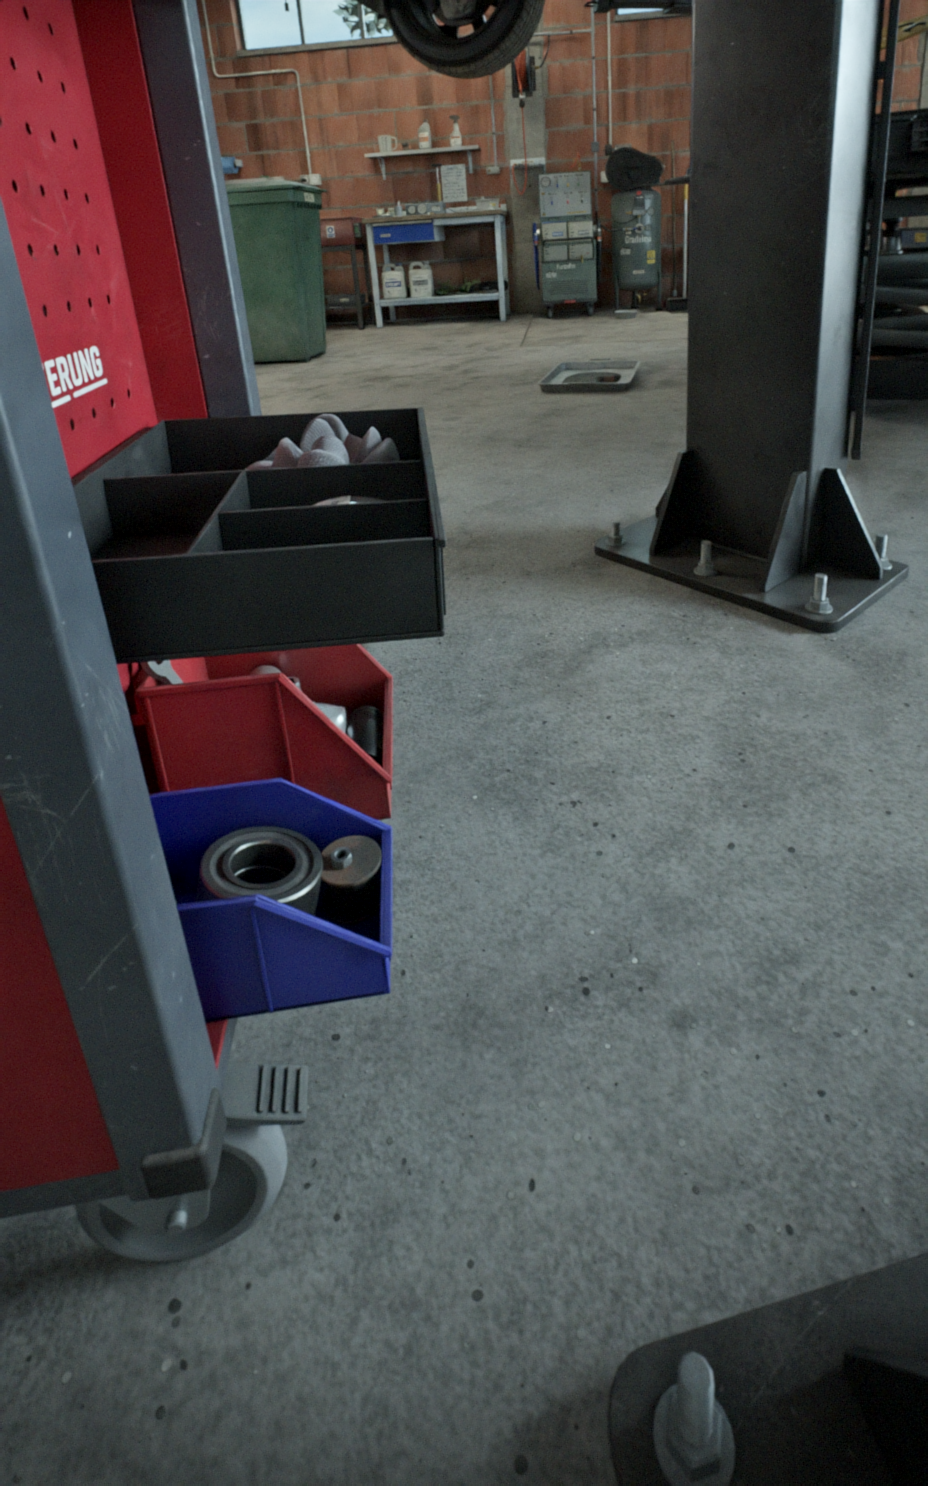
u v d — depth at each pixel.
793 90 1.176
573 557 1.553
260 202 4.229
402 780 0.935
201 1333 0.465
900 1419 0.366
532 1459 0.408
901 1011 0.626
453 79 6.230
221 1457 0.416
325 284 6.841
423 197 6.536
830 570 1.372
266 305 4.452
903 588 1.334
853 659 1.130
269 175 6.591
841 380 1.326
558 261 5.949
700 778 0.906
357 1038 0.633
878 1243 0.485
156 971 0.352
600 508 1.822
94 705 0.315
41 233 0.492
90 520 0.492
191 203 0.632
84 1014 0.349
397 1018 0.647
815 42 1.135
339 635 0.382
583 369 3.710
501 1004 0.653
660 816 0.851
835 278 1.241
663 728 1.001
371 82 6.291
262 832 0.524
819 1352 0.425
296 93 6.368
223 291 0.656
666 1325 0.455
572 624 1.285
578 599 1.372
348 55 6.243
